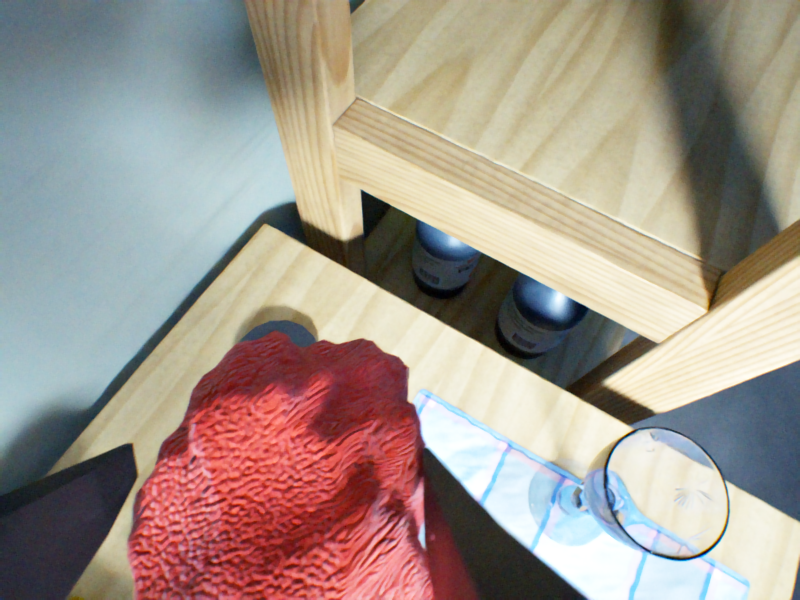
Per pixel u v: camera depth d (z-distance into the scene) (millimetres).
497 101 391
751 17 453
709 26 444
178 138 366
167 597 103
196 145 387
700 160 373
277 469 107
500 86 399
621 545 381
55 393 384
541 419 423
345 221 502
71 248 330
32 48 246
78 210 320
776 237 282
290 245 489
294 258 483
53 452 416
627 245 336
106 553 367
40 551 92
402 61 408
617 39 431
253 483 106
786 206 357
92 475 104
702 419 1289
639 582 371
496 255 396
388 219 807
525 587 67
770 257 276
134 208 362
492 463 405
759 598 369
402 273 765
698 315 324
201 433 105
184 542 107
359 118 378
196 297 495
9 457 373
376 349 134
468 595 71
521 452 410
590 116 388
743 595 369
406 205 408
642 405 467
